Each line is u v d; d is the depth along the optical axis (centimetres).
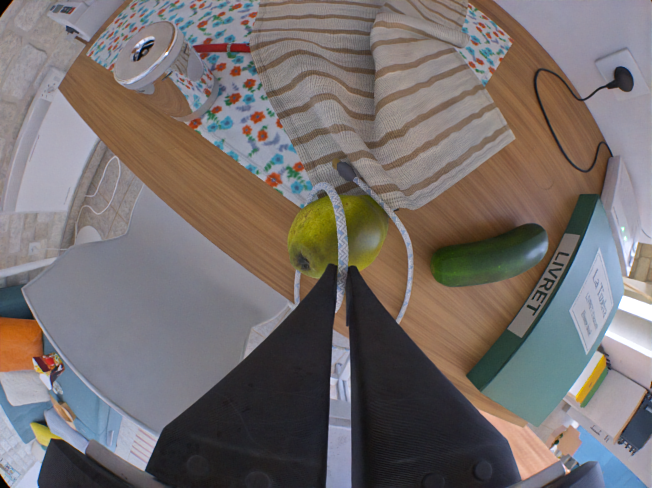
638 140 14.5
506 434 72.8
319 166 19.9
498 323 23.7
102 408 60.8
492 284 22.9
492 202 21.8
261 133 19.6
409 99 19.1
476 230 22.0
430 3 17.7
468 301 23.0
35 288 17.0
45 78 24.5
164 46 9.5
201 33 17.4
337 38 18.3
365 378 5.5
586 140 21.5
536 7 13.8
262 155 19.9
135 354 26.8
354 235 13.9
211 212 20.4
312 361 5.8
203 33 17.4
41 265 53.6
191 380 29.2
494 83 20.0
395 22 15.4
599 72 13.8
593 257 19.8
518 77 20.0
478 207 21.7
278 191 20.4
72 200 78.3
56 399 56.1
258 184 20.3
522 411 22.3
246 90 19.0
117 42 15.9
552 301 19.9
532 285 23.4
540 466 44.1
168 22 9.1
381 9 16.3
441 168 20.6
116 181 86.8
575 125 21.1
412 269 20.6
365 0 17.5
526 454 55.1
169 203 20.0
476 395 25.1
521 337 20.8
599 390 73.1
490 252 18.0
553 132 20.7
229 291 50.2
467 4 17.7
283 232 21.0
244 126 19.4
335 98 16.7
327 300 8.7
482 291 22.9
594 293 20.6
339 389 84.1
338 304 12.2
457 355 23.8
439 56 18.9
